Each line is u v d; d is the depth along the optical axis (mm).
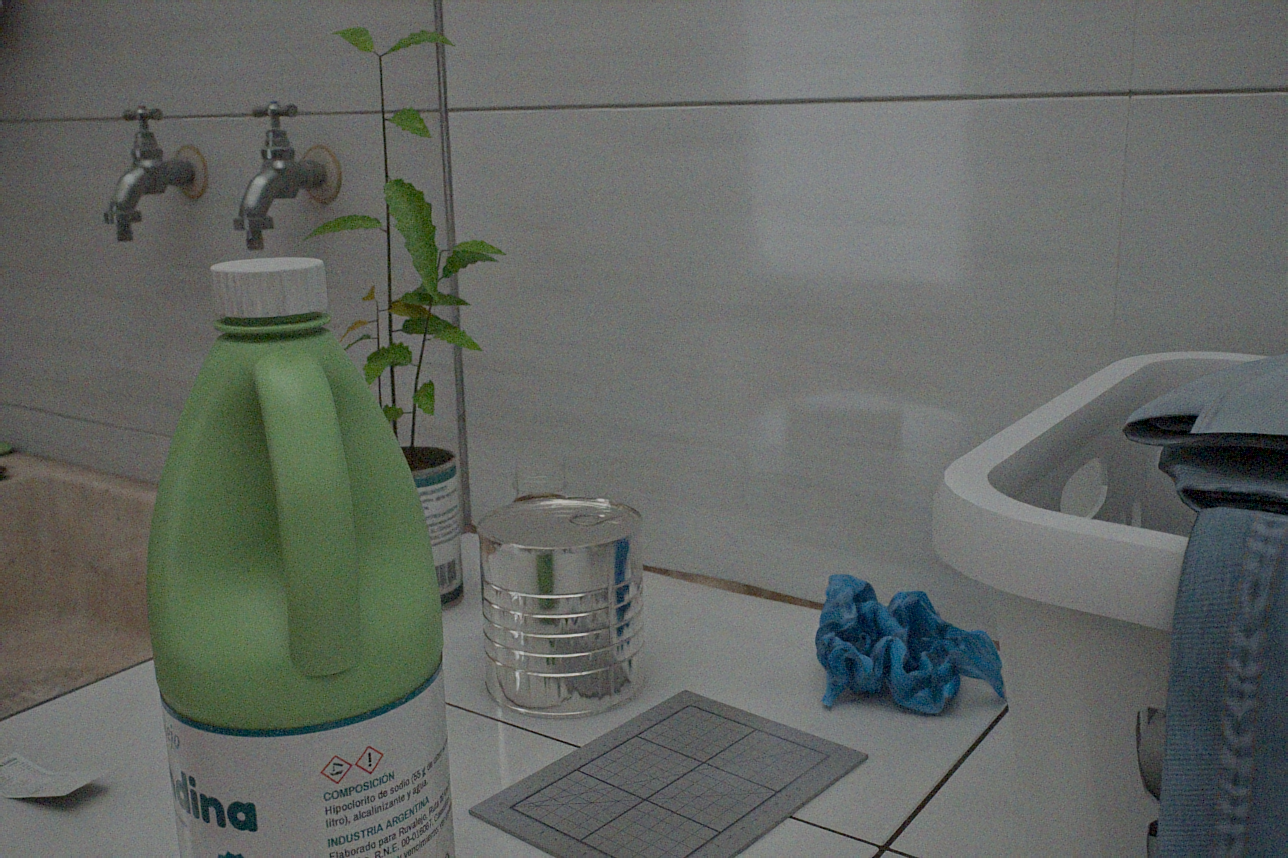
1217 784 385
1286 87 685
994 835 633
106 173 1429
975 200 795
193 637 452
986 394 818
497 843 634
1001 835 632
